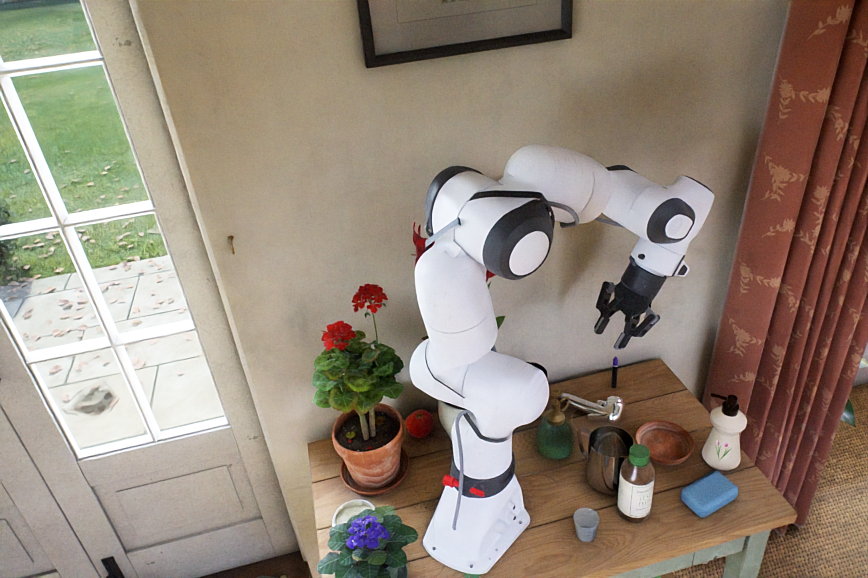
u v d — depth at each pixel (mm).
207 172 1180
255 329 1366
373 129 1216
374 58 1134
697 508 1257
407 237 1346
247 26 1078
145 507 1930
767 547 2053
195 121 1132
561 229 1429
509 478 1234
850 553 2013
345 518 1291
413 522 1313
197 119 1131
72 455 1768
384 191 1283
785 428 1771
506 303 1493
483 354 1035
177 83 1095
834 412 1814
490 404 1087
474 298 957
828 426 1847
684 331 1677
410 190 1295
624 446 1348
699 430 1460
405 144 1246
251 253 1279
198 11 1050
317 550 1747
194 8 1046
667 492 1322
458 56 1187
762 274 1469
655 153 1392
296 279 1331
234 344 1720
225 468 1931
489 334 1020
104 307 1603
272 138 1179
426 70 1186
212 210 1217
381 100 1193
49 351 1628
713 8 1262
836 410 1807
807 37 1208
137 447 1811
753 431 1740
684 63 1304
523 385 1070
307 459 1579
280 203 1243
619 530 1257
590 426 1492
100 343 1641
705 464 1374
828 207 1407
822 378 1733
